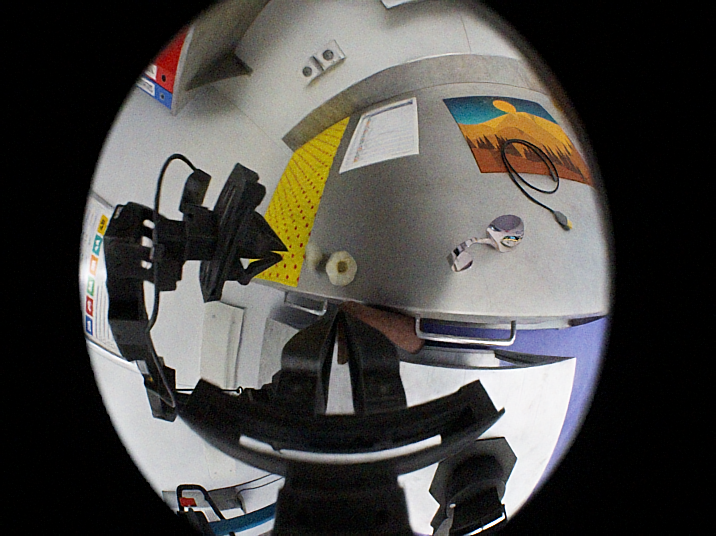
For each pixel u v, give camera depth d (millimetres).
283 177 630
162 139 190
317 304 1032
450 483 120
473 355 600
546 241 92
